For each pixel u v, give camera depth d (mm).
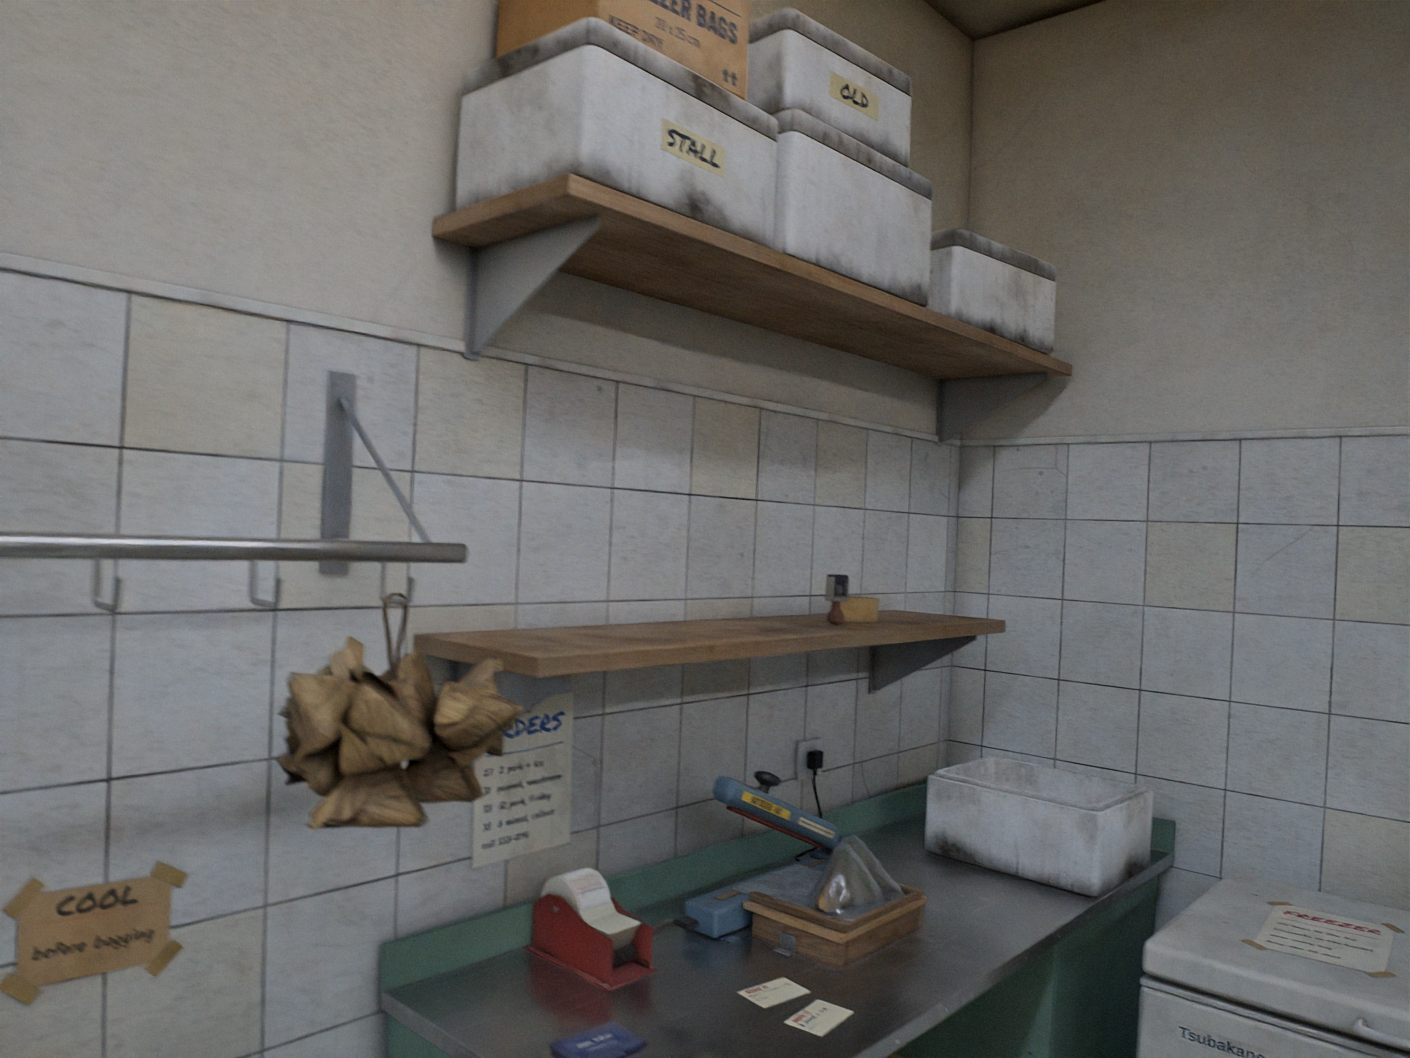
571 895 1572
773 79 1667
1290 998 1561
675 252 1528
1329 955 1667
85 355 1156
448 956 1520
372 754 1017
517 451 1623
